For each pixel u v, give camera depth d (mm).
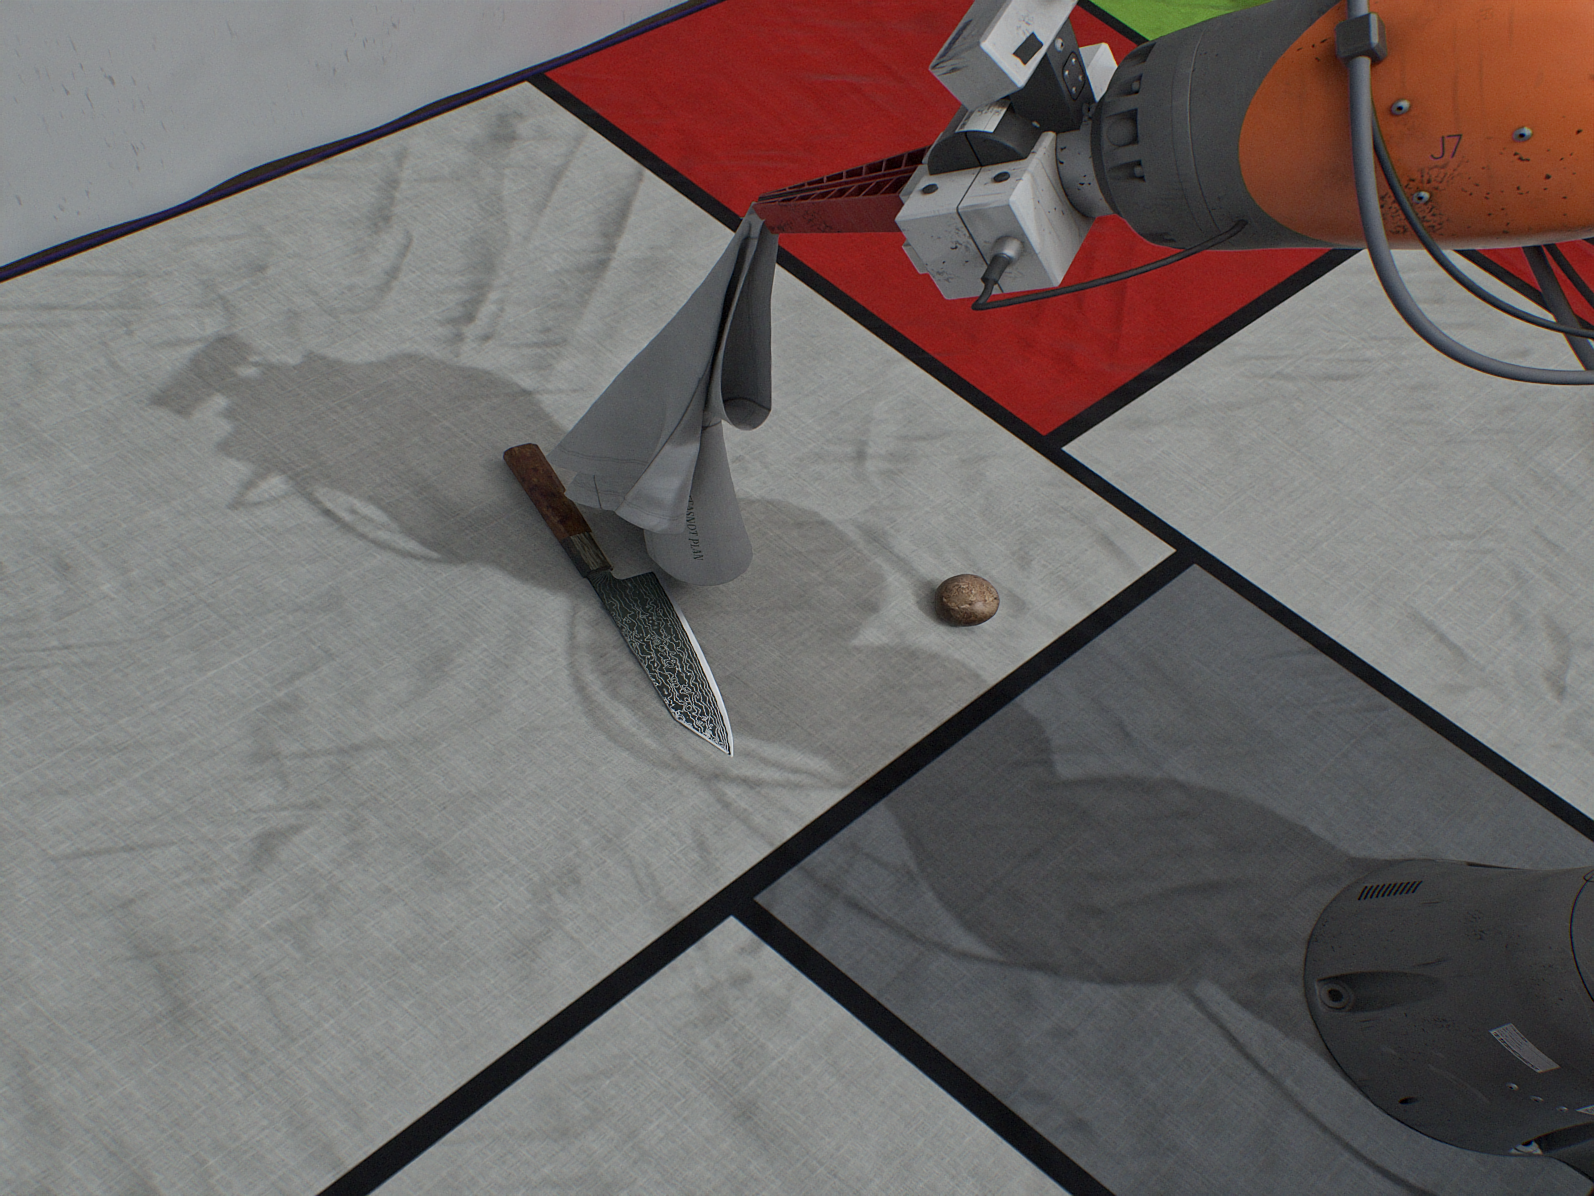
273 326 1093
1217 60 508
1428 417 1289
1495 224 484
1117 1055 949
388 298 1126
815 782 999
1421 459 1263
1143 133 525
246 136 1124
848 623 1067
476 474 1066
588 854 943
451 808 940
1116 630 1113
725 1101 886
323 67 1108
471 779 952
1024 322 1249
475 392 1100
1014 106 560
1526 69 443
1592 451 1308
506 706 981
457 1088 860
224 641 965
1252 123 500
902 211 571
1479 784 1110
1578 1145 946
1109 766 1053
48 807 892
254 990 864
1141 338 1268
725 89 1311
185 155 1090
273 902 890
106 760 912
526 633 1011
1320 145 489
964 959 960
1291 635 1143
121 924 868
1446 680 1152
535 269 1169
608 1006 899
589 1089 874
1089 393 1225
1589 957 831
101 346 1055
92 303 1071
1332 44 478
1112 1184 909
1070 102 553
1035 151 561
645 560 1059
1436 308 1359
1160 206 540
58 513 986
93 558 975
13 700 919
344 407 1071
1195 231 546
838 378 1179
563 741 977
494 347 1124
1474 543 1228
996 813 1016
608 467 910
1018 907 985
